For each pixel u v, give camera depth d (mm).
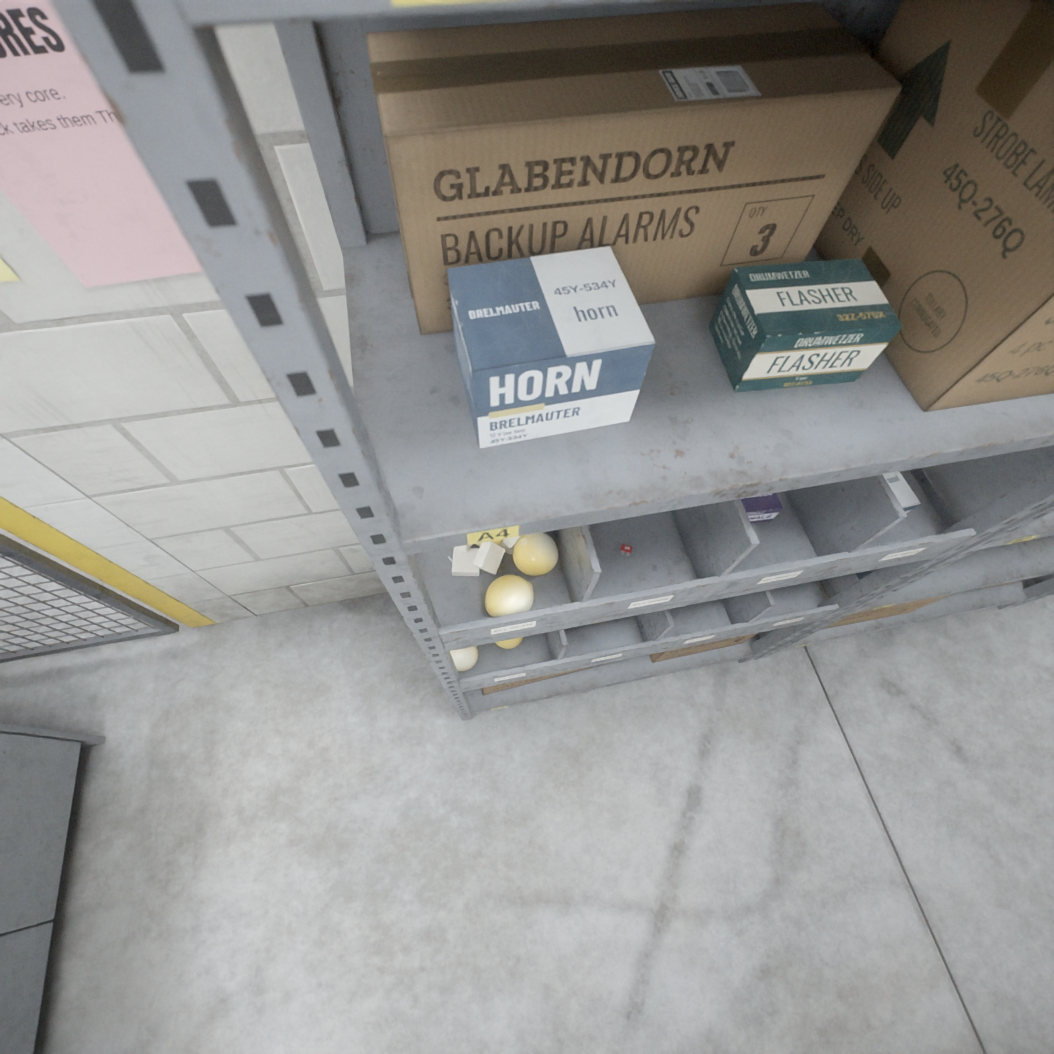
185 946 1393
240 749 1609
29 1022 1222
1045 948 1437
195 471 1064
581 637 1263
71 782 1456
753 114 466
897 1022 1360
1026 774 1632
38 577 1838
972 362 511
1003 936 1447
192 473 1068
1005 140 452
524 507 508
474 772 1596
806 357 542
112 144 559
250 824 1521
